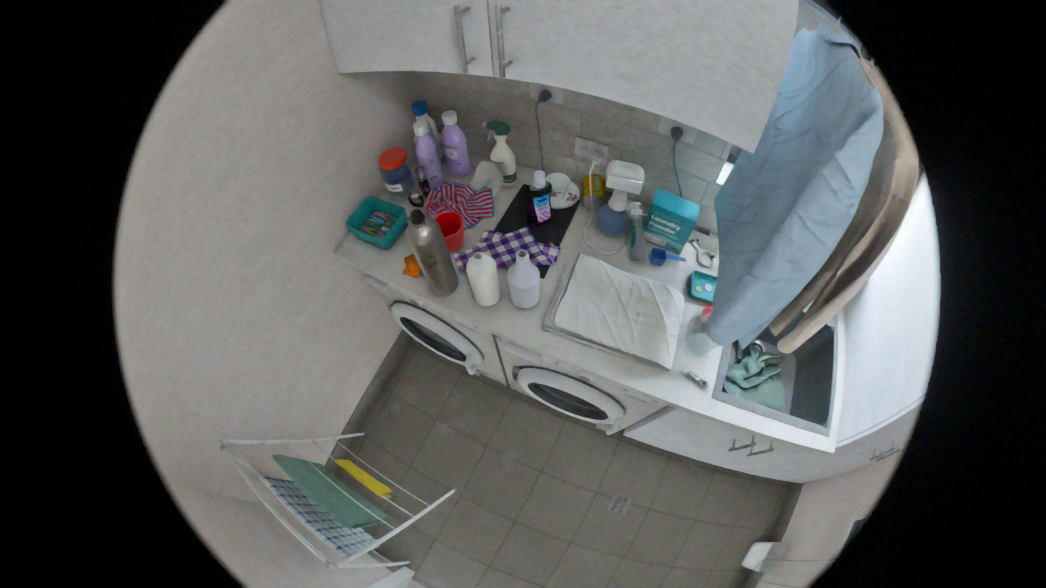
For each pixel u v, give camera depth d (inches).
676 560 46.79
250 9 12.45
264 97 22.70
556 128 42.35
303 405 45.38
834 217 11.88
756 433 29.78
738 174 30.59
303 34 22.23
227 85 16.85
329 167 37.00
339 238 43.94
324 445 52.94
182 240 18.96
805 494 42.15
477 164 51.43
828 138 13.02
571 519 54.48
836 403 28.92
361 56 27.40
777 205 21.36
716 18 13.23
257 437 35.09
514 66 23.67
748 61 14.54
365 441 62.58
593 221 44.75
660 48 17.41
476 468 60.45
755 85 15.69
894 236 8.53
